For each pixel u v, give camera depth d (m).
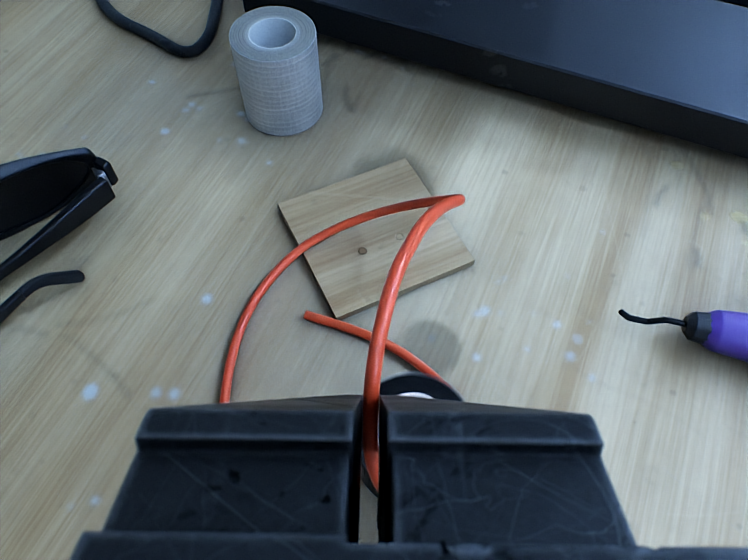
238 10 0.397
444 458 0.074
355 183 0.318
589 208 0.318
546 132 0.345
